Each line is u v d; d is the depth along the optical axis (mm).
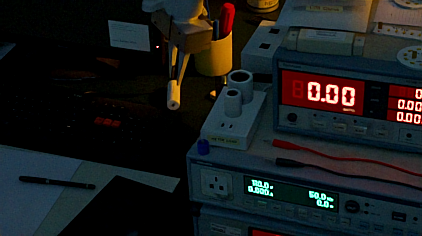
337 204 1278
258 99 1381
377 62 1248
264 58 1474
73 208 1593
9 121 1779
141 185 1632
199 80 1922
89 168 1683
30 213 1585
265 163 1297
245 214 1358
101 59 1976
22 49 2055
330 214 1295
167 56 2007
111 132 1744
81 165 1692
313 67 1267
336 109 1296
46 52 2001
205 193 1358
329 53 1267
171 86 1862
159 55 1888
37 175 1671
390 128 1287
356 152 1312
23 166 1695
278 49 1287
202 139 1321
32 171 1681
